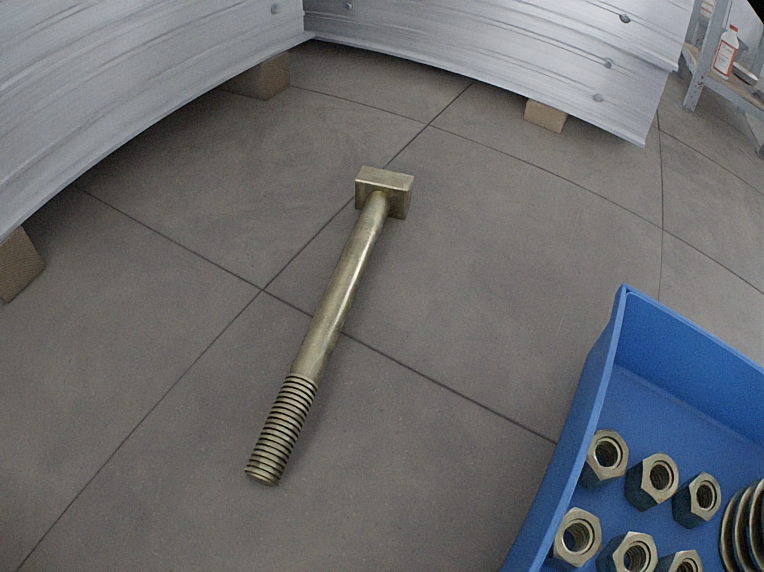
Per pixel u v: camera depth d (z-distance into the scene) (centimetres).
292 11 87.1
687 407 44.1
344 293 52.2
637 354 45.7
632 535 32.4
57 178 59.5
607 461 40.3
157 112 69.9
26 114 49.5
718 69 89.2
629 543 31.9
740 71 95.0
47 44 46.7
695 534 33.8
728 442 40.1
